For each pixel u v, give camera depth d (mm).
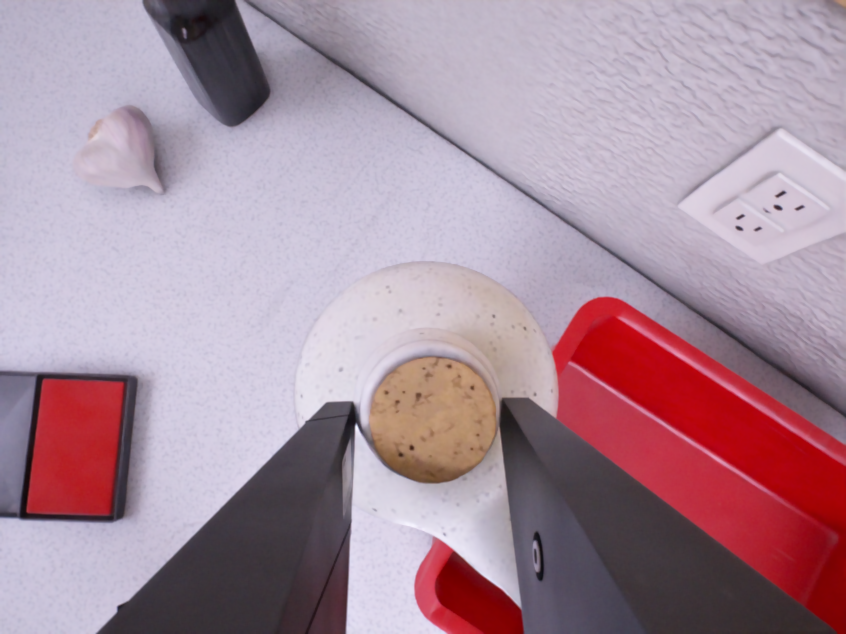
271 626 64
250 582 72
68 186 524
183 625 64
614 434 516
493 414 126
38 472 474
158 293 515
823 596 492
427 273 178
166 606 68
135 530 485
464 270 184
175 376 505
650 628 63
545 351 180
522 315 179
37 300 508
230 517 90
